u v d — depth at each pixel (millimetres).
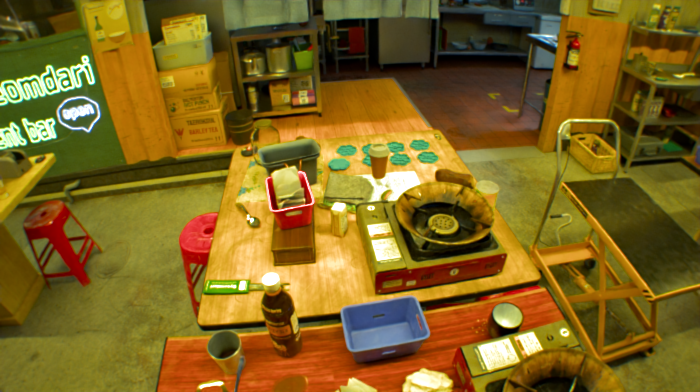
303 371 806
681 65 2692
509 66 5229
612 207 1416
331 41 5137
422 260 933
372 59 5370
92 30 1968
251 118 2665
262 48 3162
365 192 1269
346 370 807
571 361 649
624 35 2504
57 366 1480
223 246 1120
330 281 1002
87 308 1798
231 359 751
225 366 764
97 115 2336
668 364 1399
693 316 1594
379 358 815
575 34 2400
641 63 2480
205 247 1557
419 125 2917
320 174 1434
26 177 1559
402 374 794
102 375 1473
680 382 1323
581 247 1964
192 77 2418
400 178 1398
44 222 1714
